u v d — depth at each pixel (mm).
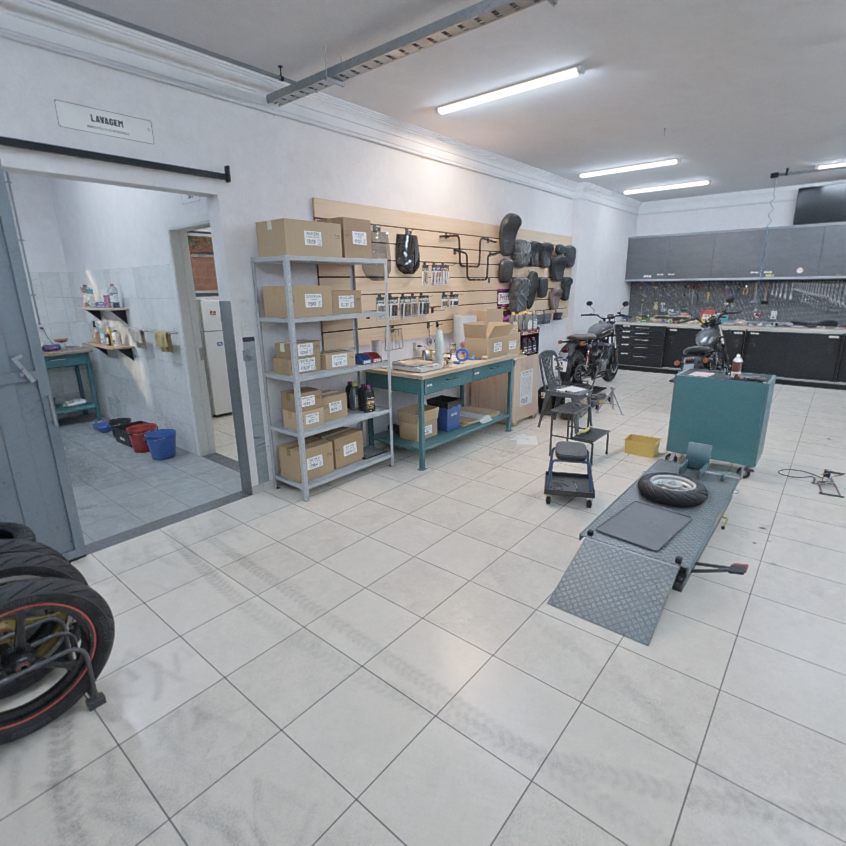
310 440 4022
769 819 1508
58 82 2608
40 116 2574
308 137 3802
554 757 1716
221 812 1551
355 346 4474
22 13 2444
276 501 3794
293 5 2561
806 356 7438
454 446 5020
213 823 1520
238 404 3753
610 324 7511
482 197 5643
